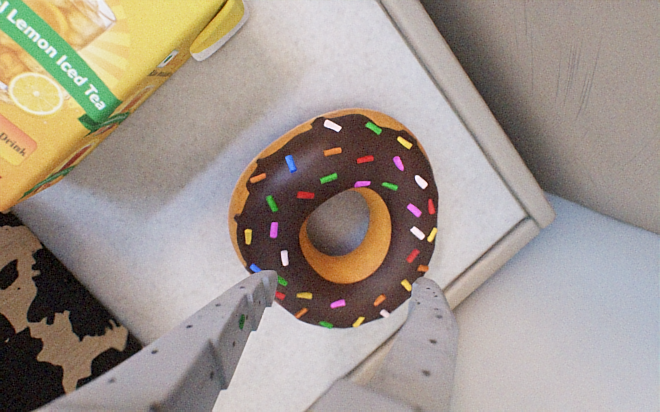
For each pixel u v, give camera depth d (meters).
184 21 0.106
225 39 0.128
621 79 0.117
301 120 0.163
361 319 0.163
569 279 0.184
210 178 0.163
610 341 0.154
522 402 0.161
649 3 0.092
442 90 0.173
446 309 0.093
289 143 0.133
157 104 0.149
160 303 0.179
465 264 0.210
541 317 0.181
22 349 0.122
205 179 0.163
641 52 0.104
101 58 0.105
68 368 0.134
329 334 0.207
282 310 0.195
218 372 0.089
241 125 0.158
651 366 0.139
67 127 0.109
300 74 0.156
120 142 0.151
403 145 0.140
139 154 0.154
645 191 0.150
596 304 0.168
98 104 0.109
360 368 0.217
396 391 0.068
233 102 0.154
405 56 0.163
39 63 0.102
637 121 0.125
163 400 0.066
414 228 0.151
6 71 0.101
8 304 0.125
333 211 0.181
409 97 0.169
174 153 0.156
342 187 0.137
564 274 0.188
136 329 0.181
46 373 0.125
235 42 0.147
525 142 0.201
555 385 0.157
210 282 0.181
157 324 0.182
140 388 0.069
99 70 0.106
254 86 0.154
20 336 0.123
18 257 0.139
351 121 0.135
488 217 0.202
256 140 0.162
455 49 0.185
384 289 0.160
